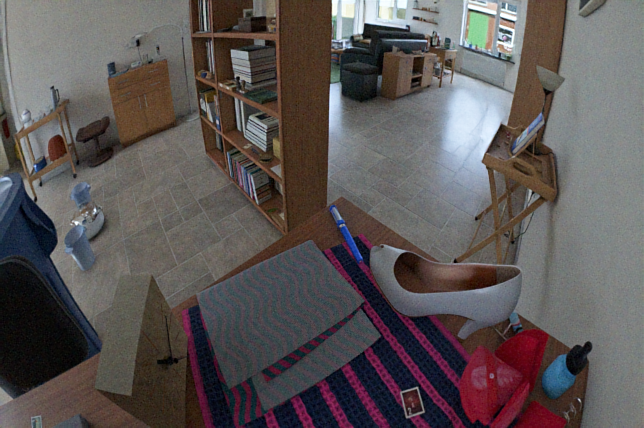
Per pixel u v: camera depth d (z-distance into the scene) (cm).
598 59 51.6
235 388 24.9
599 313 23.4
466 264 29.9
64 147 190.2
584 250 40.6
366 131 290.9
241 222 168.7
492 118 370.1
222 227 163.8
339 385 26.3
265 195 177.2
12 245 32.6
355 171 223.0
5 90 188.7
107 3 194.6
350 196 195.0
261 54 152.8
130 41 236.5
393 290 33.7
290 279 38.3
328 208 53.2
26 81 137.8
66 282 104.8
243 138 177.9
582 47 77.2
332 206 51.3
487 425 19.5
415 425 21.5
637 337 10.0
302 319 33.1
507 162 99.8
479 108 406.7
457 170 230.1
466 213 180.0
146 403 14.6
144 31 246.6
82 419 14.0
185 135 278.2
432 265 35.2
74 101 202.7
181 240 151.3
